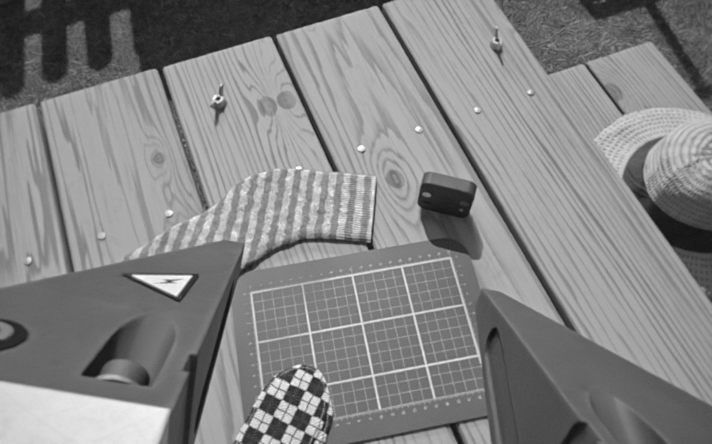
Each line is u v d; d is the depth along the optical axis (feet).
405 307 1.964
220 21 5.792
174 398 0.217
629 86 3.591
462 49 2.499
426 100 2.374
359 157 2.247
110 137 2.286
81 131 2.299
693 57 5.576
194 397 0.275
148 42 5.663
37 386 0.207
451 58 2.476
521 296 1.993
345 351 1.895
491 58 2.477
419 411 1.811
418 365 1.876
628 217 2.133
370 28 2.553
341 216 2.103
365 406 1.817
